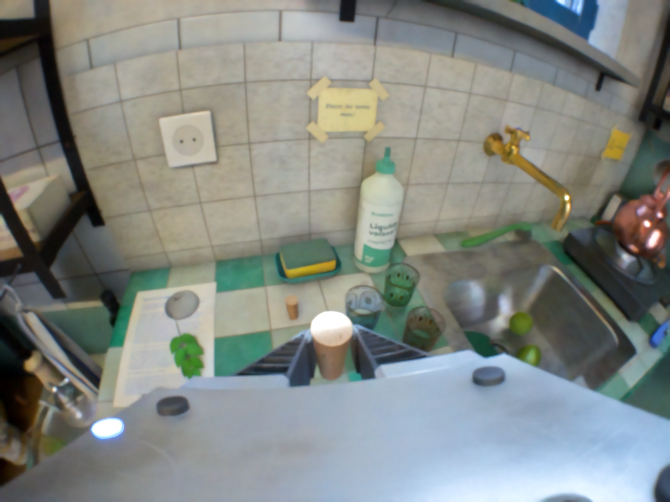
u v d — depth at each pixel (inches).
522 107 20.90
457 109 19.70
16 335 19.01
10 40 5.47
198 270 21.13
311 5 13.11
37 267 9.89
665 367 27.18
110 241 18.09
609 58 16.14
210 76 13.73
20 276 15.94
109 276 19.85
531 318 25.81
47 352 11.08
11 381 19.50
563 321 24.34
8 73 7.83
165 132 14.49
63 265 17.43
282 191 20.15
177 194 17.59
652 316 20.58
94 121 12.42
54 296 11.28
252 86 14.96
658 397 27.52
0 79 7.68
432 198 24.65
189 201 18.23
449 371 2.12
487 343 23.56
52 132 11.69
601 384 15.25
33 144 11.37
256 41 13.65
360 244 21.28
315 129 17.79
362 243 21.06
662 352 17.09
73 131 12.40
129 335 15.66
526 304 28.45
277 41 14.02
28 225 9.79
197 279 20.40
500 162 24.19
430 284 22.16
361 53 15.46
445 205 25.62
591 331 21.21
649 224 19.23
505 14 12.92
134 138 14.19
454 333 18.68
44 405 17.17
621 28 17.42
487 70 18.06
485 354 22.65
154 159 15.53
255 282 20.85
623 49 19.00
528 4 17.04
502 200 27.47
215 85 14.17
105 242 17.96
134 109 13.14
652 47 19.18
